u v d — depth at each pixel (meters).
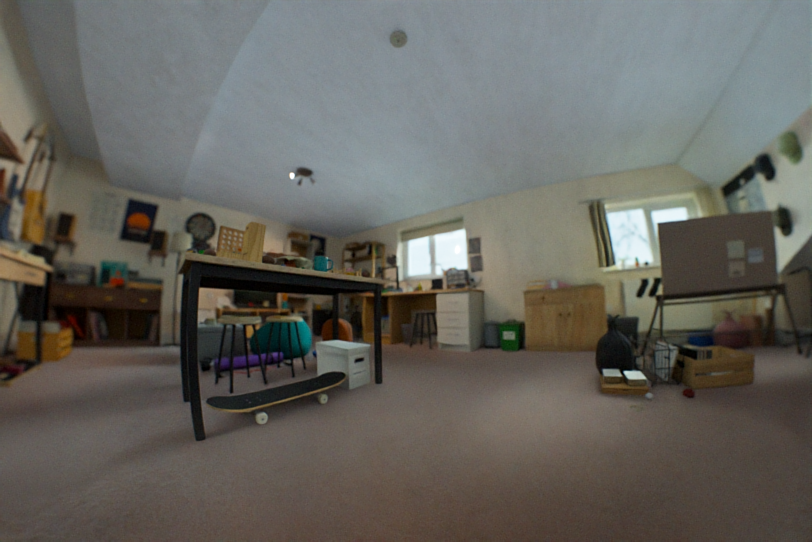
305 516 0.408
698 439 0.461
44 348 0.713
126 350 1.545
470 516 0.431
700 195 1.619
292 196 2.985
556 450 0.655
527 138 1.936
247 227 0.950
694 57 0.739
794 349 0.692
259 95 1.314
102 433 0.430
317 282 1.208
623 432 0.658
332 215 3.772
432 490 0.537
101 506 0.205
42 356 0.637
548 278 2.695
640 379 0.949
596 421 0.787
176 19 0.574
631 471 0.454
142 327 1.988
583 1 0.697
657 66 0.915
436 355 2.485
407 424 0.955
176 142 1.440
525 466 0.602
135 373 1.067
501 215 3.112
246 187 2.583
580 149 1.990
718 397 0.637
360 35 1.007
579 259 2.502
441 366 2.002
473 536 0.369
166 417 0.695
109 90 0.732
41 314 0.660
